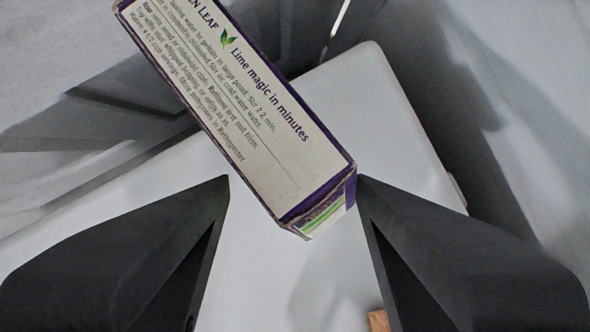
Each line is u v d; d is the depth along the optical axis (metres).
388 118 0.445
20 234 0.440
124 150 1.077
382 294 0.122
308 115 0.120
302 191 0.115
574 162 0.388
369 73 0.441
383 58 0.444
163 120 0.962
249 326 0.450
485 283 0.073
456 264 0.078
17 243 0.438
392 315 0.114
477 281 0.073
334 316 0.453
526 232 0.559
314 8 0.699
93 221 0.439
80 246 0.084
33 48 0.368
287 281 0.449
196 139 0.441
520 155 0.471
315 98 0.441
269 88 0.123
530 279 0.073
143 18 0.132
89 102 0.587
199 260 0.120
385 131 0.445
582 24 0.299
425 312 0.109
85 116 0.634
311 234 0.161
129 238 0.089
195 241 0.111
